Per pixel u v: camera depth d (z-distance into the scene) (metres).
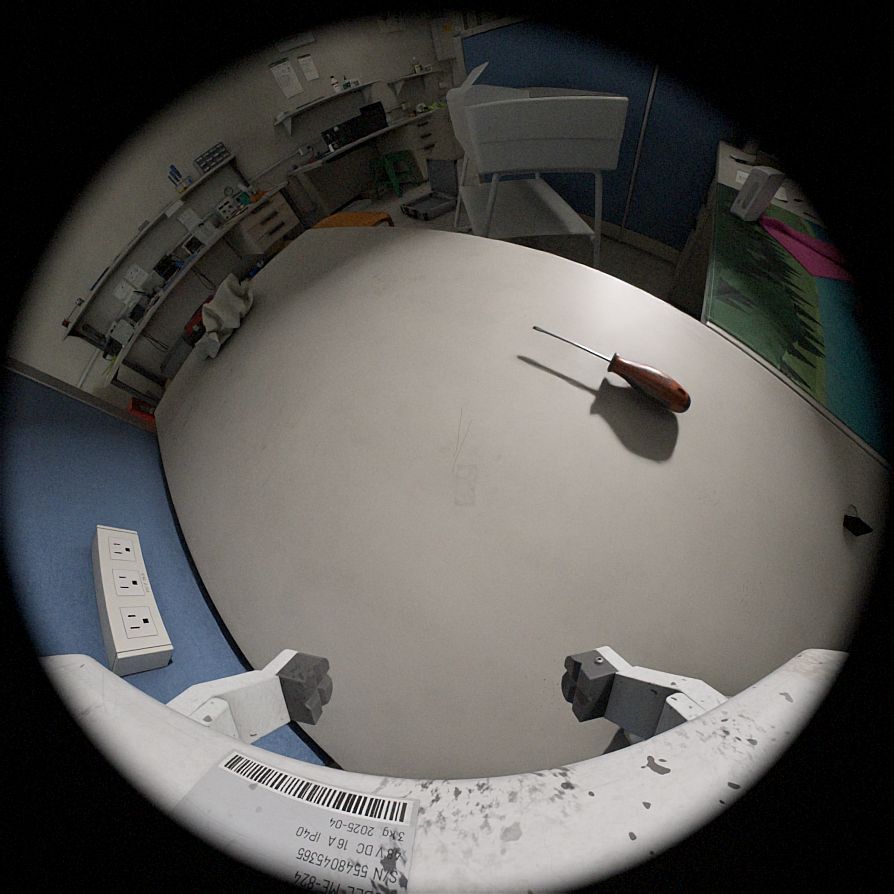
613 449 0.181
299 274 0.378
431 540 0.193
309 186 1.585
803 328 0.147
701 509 0.149
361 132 1.266
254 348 0.332
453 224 1.544
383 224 1.785
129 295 1.092
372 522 0.207
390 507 0.207
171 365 1.548
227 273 1.723
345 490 0.221
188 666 0.146
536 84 0.562
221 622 0.229
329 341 0.286
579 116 0.331
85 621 0.092
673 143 0.498
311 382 0.271
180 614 0.187
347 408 0.246
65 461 0.157
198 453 0.297
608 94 0.271
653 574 0.147
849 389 0.113
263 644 0.193
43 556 0.088
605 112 0.304
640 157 0.645
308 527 0.218
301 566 0.209
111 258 0.837
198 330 1.625
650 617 0.138
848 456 0.103
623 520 0.165
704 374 0.176
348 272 0.332
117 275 0.936
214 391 0.331
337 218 1.384
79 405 0.223
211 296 1.596
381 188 2.068
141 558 0.170
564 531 0.173
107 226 0.702
